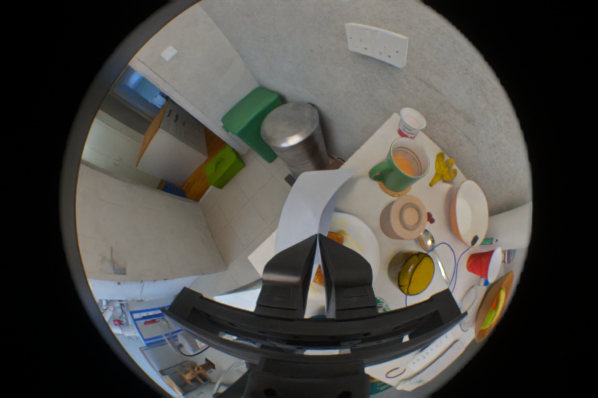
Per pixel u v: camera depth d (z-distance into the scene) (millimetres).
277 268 69
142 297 664
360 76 317
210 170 1312
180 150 1270
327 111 651
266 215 1194
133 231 538
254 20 254
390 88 273
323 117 734
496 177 102
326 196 162
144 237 608
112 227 374
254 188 1285
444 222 226
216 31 364
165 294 959
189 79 551
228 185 1389
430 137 281
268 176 1269
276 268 69
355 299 54
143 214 687
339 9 112
